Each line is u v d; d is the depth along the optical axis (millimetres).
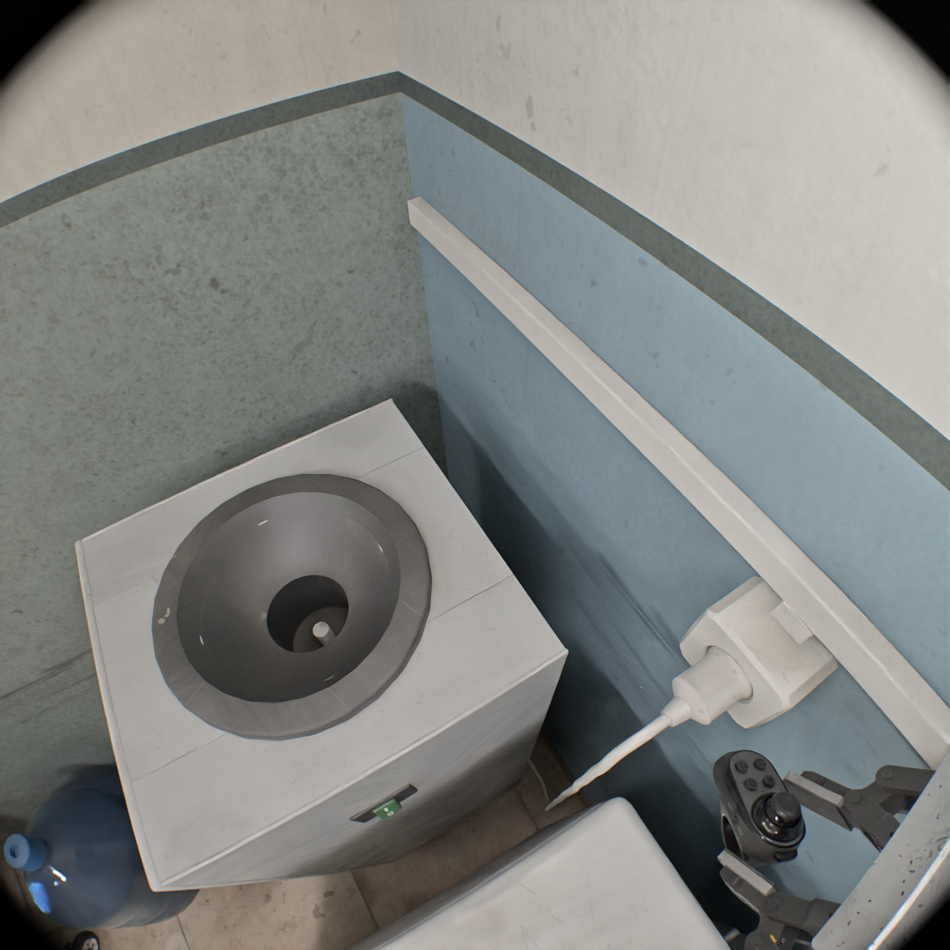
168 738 378
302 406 651
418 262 591
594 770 344
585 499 496
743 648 300
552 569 664
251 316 533
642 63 231
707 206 241
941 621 221
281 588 491
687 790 589
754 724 321
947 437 188
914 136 150
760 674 293
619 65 243
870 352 203
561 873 422
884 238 178
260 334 553
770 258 225
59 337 442
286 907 1075
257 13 350
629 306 324
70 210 379
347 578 492
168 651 403
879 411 211
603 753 839
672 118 233
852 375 215
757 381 264
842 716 308
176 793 356
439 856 1133
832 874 384
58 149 344
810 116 179
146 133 371
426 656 409
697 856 656
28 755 855
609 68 249
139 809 349
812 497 264
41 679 739
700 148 229
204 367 545
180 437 589
